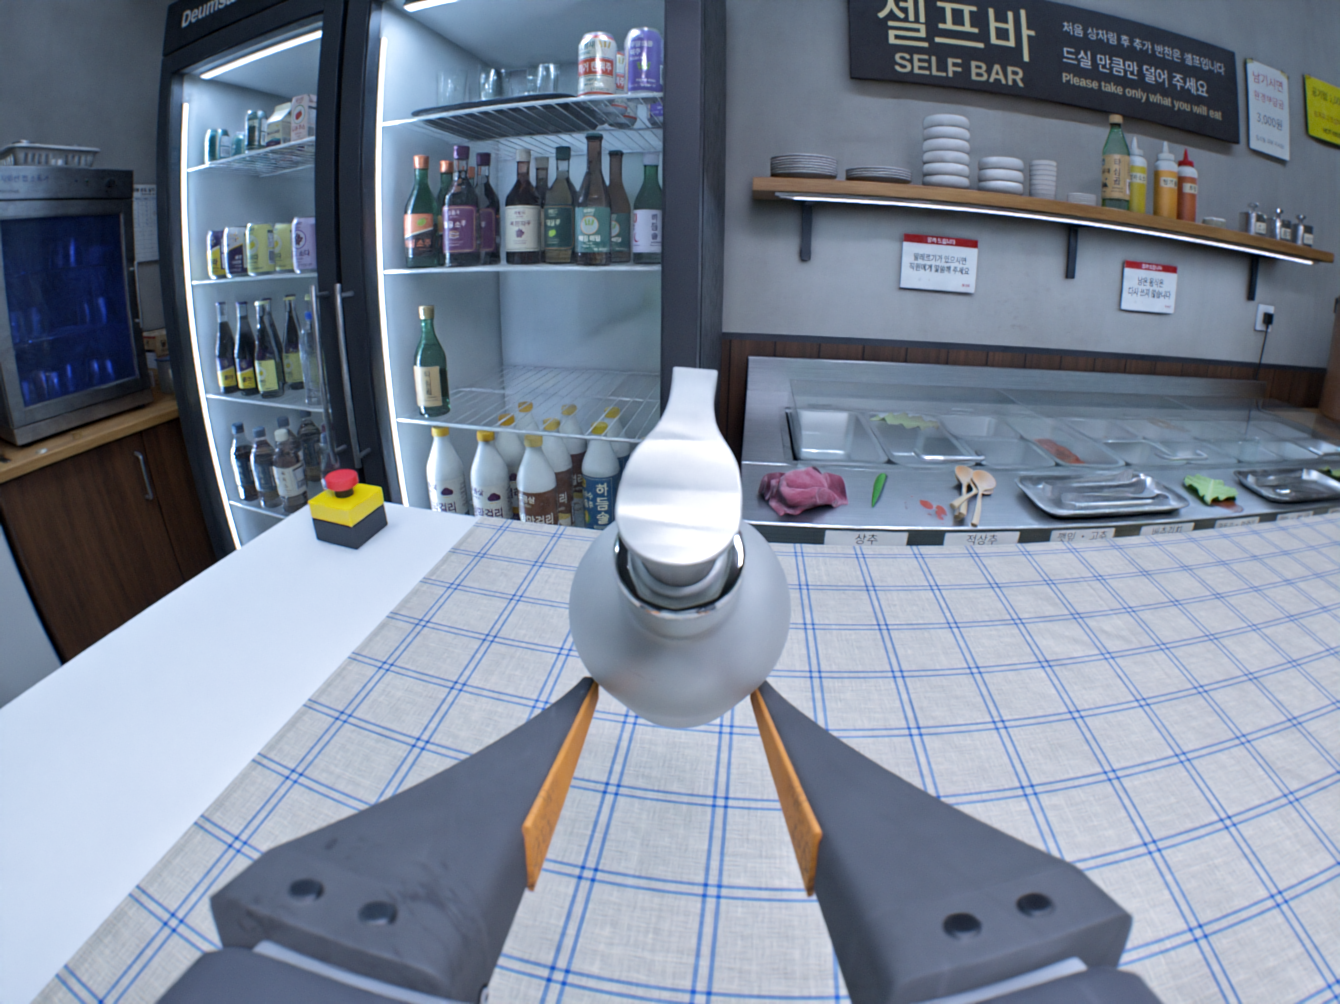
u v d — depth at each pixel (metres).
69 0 0.927
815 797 0.074
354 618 0.433
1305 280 1.067
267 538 0.544
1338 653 0.252
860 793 0.073
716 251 1.084
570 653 0.421
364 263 0.858
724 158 1.251
